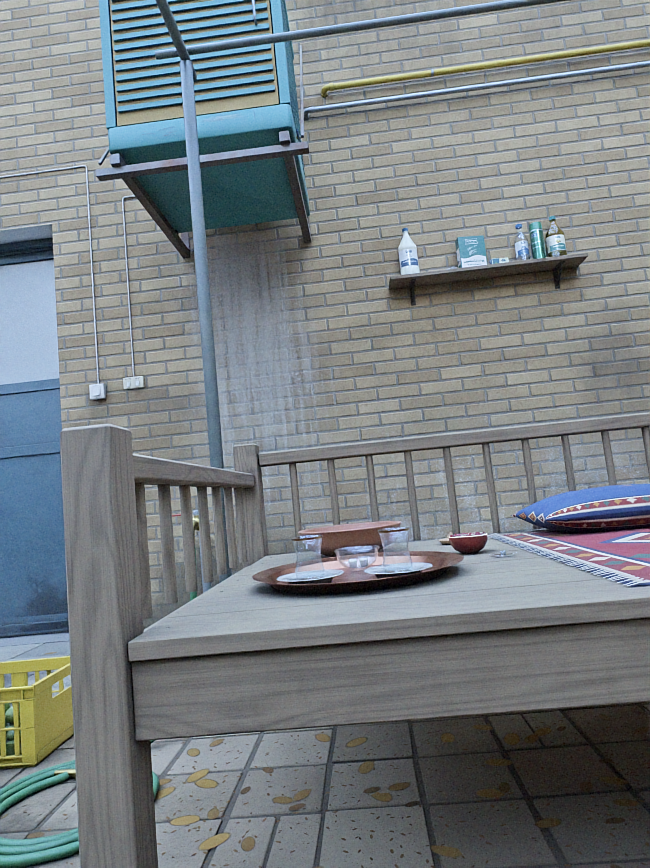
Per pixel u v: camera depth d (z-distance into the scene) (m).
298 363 3.078
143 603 0.843
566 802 1.074
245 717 0.686
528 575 0.886
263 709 0.686
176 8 2.338
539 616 0.668
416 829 1.036
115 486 0.716
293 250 3.146
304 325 3.098
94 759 0.678
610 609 0.663
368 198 3.149
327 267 3.123
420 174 3.143
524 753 1.282
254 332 3.112
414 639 0.683
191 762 1.408
